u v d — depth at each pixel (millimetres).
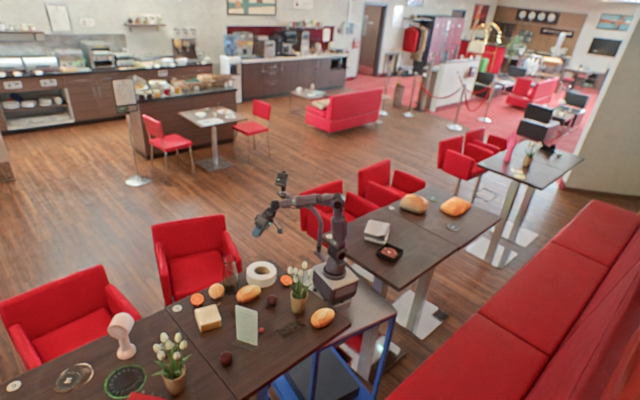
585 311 2378
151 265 3769
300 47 9635
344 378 2575
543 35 15130
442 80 9196
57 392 1486
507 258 4364
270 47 8858
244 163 5996
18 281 3431
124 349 1628
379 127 8110
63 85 6321
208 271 2461
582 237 3503
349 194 3219
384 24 11853
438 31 12993
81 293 2039
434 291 3794
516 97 10365
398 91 9385
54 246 3889
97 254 3839
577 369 1196
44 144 5983
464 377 2106
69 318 2025
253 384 1586
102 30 6907
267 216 1913
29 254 3753
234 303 1971
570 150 7900
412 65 13700
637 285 1465
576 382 1077
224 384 1575
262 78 8908
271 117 8079
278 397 2690
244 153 6332
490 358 2232
